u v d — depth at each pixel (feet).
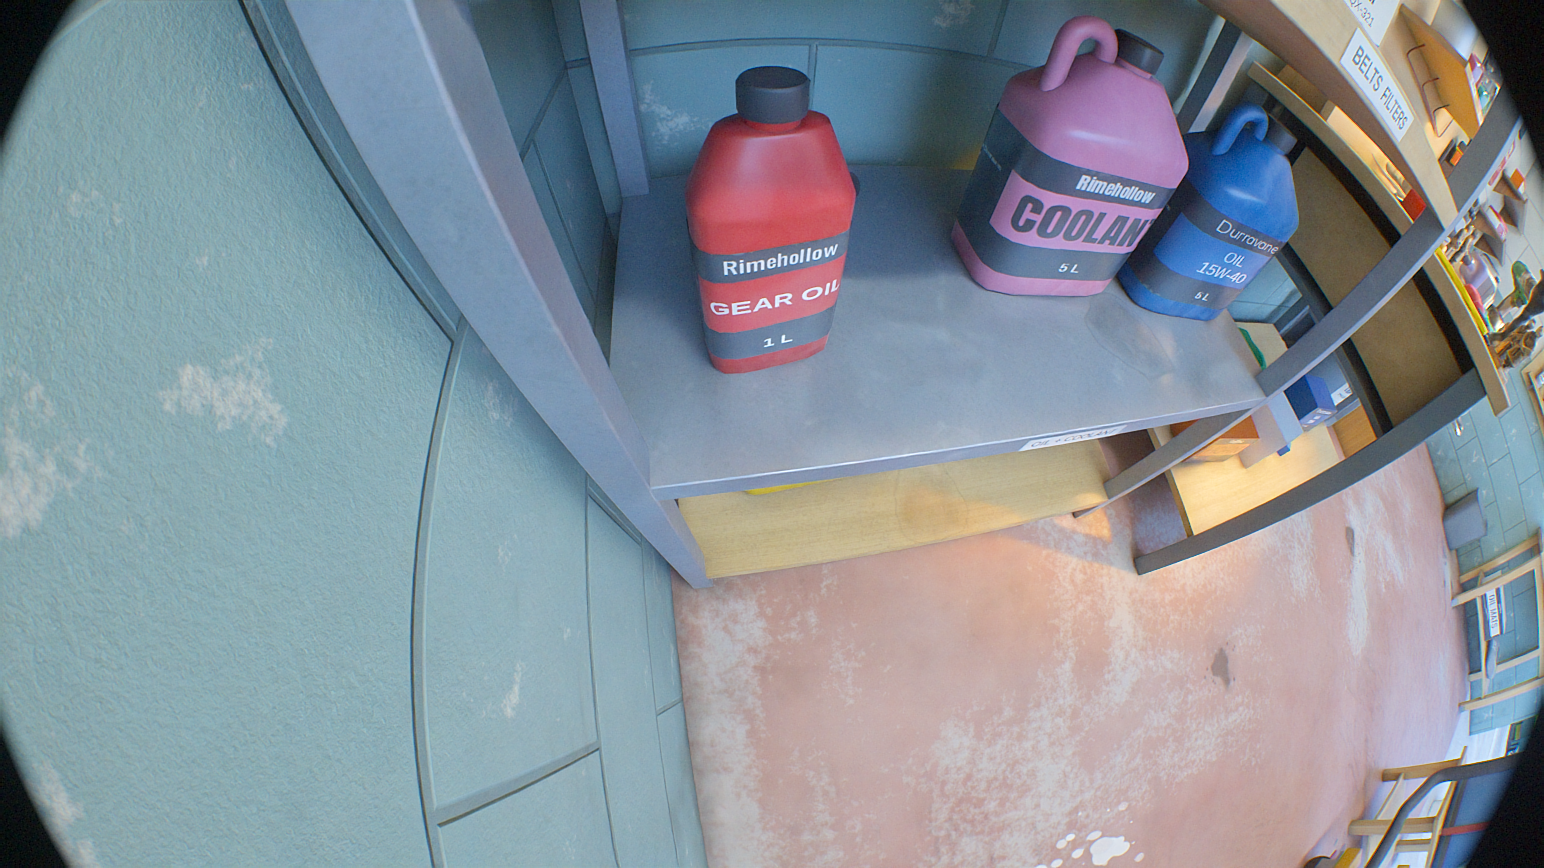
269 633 0.251
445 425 0.642
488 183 0.367
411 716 0.423
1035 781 2.089
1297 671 2.124
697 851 1.779
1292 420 2.127
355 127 0.258
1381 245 0.758
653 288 1.415
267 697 0.224
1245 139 0.827
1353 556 2.523
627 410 0.964
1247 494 2.358
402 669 0.436
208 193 0.184
